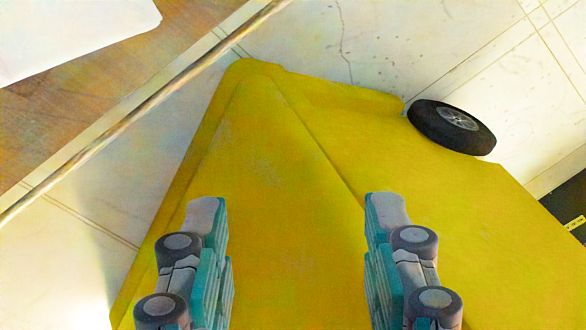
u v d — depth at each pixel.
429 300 0.214
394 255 0.237
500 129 1.870
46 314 1.807
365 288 0.288
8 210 0.628
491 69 1.741
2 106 0.515
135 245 1.755
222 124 1.487
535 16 1.683
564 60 1.790
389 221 0.254
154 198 1.686
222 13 0.520
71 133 0.544
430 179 1.419
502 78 1.768
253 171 1.344
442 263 1.122
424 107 1.648
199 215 0.263
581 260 1.362
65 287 1.772
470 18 1.635
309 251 1.148
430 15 1.599
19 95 0.513
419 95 1.726
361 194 1.182
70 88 0.521
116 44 0.511
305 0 1.490
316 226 1.144
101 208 1.660
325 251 1.112
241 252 1.330
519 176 1.999
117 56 0.517
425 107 1.648
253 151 1.357
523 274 1.229
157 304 0.218
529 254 1.302
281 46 1.539
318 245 1.131
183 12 0.511
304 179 1.198
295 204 1.206
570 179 2.060
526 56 1.748
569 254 1.365
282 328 1.174
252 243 1.302
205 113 1.565
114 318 1.806
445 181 1.438
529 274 1.237
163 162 1.632
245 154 1.382
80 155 0.614
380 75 1.658
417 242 0.242
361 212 1.131
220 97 1.517
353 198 1.160
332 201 1.138
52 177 0.619
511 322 1.052
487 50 1.703
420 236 0.244
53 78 0.513
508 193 1.506
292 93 1.439
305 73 1.597
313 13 1.514
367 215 0.267
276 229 1.242
